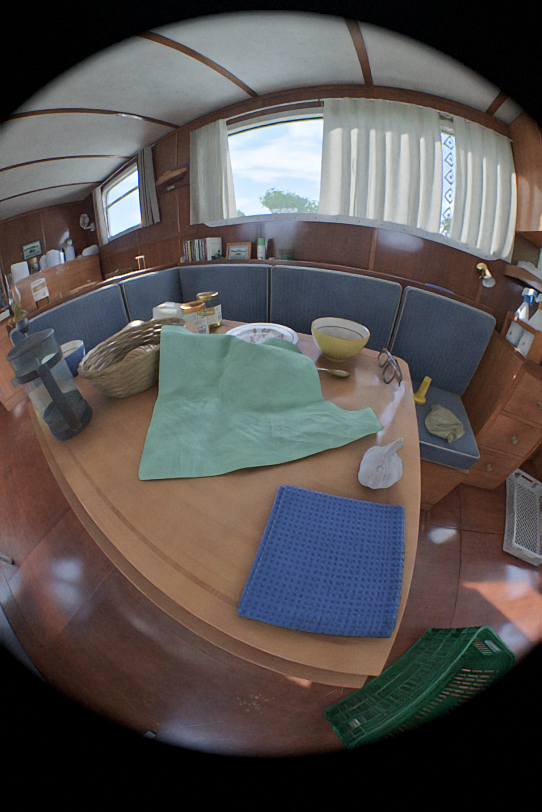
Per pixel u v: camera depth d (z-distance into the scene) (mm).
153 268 1069
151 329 478
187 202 1056
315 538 174
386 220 722
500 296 602
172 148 806
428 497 724
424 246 706
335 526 183
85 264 1581
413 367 857
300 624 105
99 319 807
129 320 992
